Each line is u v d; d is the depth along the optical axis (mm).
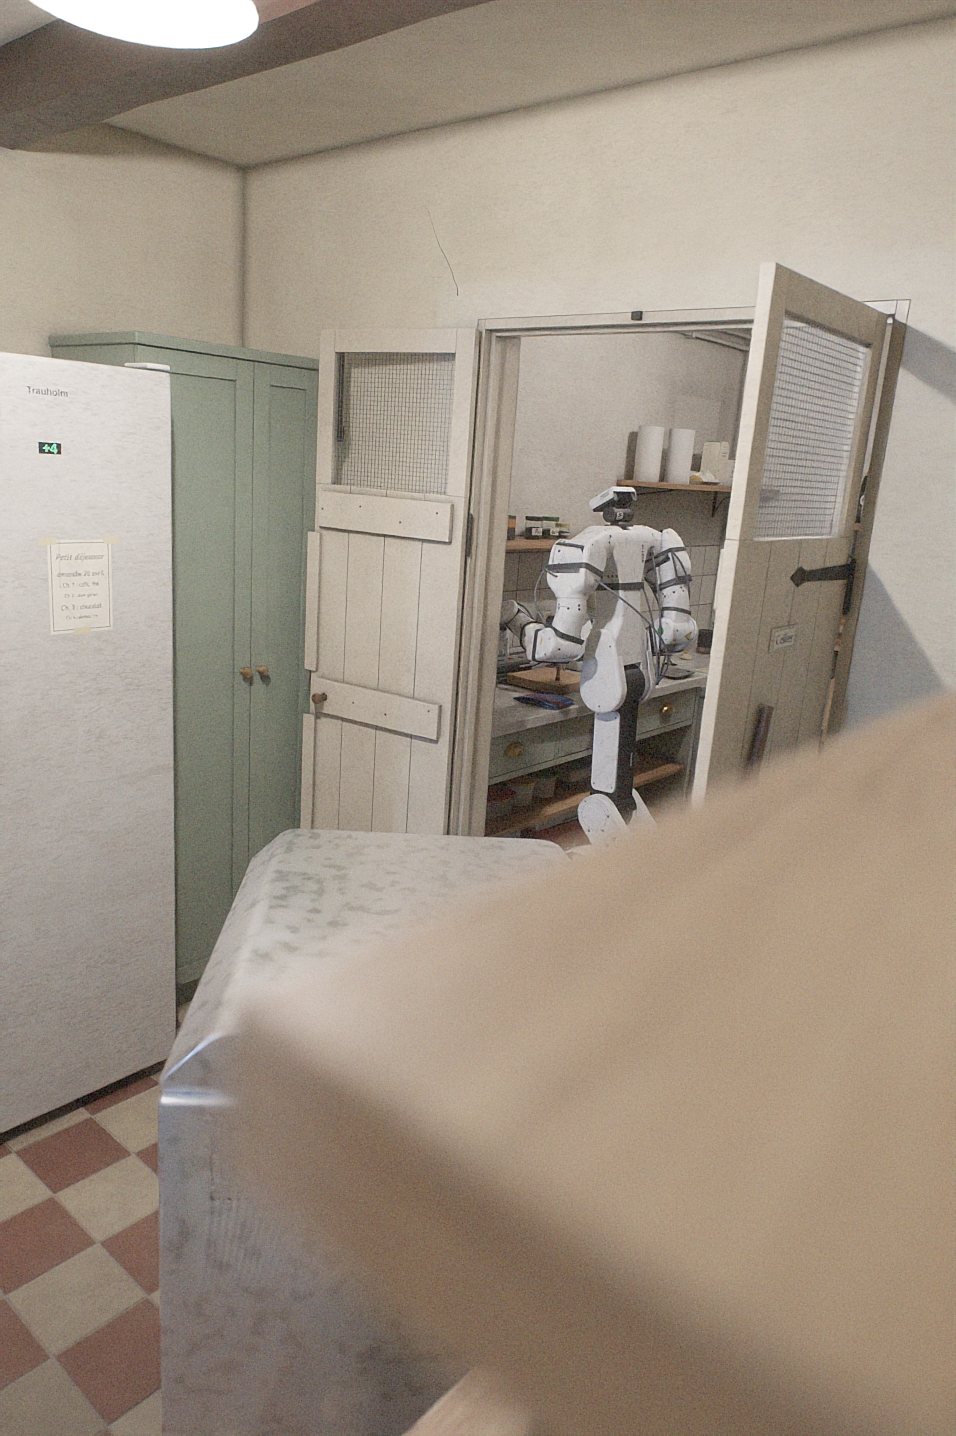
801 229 1984
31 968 2361
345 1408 1406
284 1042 97
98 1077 2573
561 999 107
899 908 136
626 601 2893
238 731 2952
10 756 2210
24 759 2236
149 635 2407
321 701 2944
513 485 3810
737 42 1928
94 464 2211
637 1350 72
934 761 212
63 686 2269
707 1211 77
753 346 1546
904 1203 80
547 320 2411
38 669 2216
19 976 2342
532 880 137
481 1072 93
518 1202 79
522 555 3945
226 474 2740
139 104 2145
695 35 1911
